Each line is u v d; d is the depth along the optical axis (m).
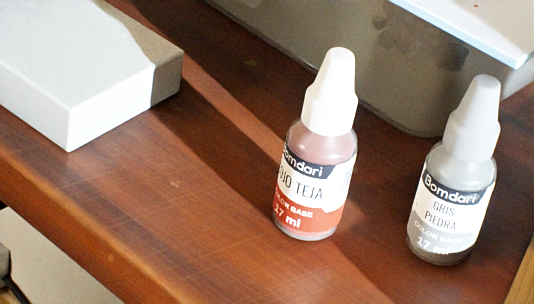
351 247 0.513
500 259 0.519
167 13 0.614
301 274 0.498
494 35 0.477
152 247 0.497
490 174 0.492
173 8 0.617
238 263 0.497
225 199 0.523
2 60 0.535
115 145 0.538
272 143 0.553
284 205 0.504
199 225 0.510
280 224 0.513
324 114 0.478
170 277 0.487
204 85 0.576
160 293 0.487
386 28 0.630
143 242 0.498
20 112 0.539
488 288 0.506
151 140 0.544
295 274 0.497
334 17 0.631
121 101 0.540
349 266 0.504
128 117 0.550
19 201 0.529
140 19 0.607
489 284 0.508
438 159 0.492
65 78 0.532
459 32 0.478
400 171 0.551
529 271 0.513
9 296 1.472
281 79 0.588
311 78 0.591
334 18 0.630
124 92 0.538
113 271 0.503
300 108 0.574
